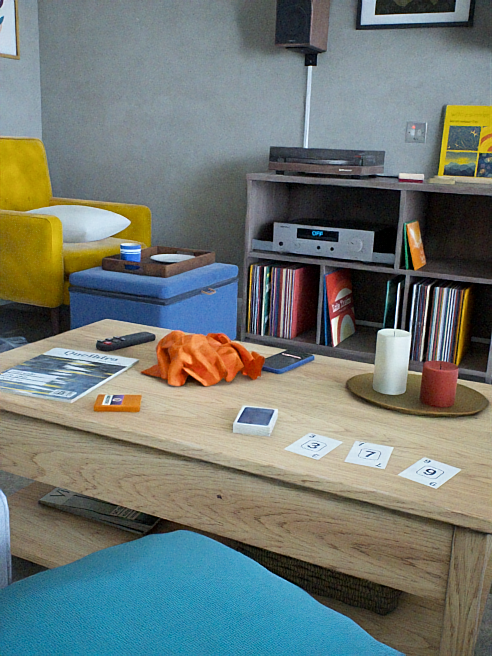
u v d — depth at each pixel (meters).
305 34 3.066
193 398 1.370
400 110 3.190
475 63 3.017
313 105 3.357
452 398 1.370
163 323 2.674
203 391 1.411
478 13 2.973
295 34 3.082
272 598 0.555
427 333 2.981
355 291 3.446
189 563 0.597
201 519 1.218
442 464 1.129
